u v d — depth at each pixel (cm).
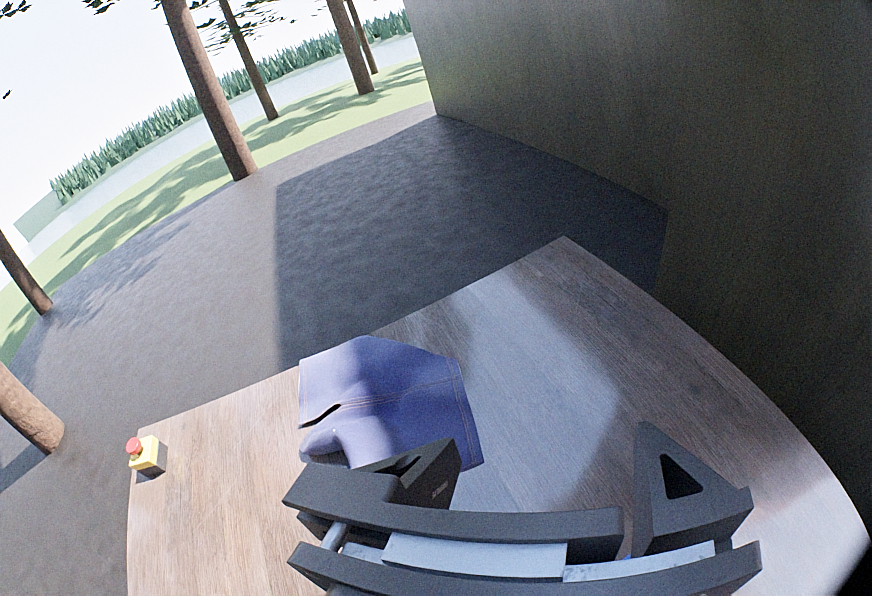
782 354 37.6
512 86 293.2
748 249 44.4
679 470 6.5
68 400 209.5
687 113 48.5
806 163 25.0
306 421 57.3
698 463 6.1
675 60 44.7
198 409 67.2
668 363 43.6
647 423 8.6
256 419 61.5
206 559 37.9
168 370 207.4
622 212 196.3
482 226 232.1
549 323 59.7
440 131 429.4
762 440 25.0
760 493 19.5
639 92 162.2
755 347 45.9
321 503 7.7
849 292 19.2
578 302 61.0
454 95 419.5
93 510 117.7
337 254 259.9
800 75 19.4
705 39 35.3
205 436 60.5
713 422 32.3
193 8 862.9
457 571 5.1
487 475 42.0
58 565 78.9
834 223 21.6
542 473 39.3
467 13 291.2
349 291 219.5
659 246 162.2
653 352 46.4
